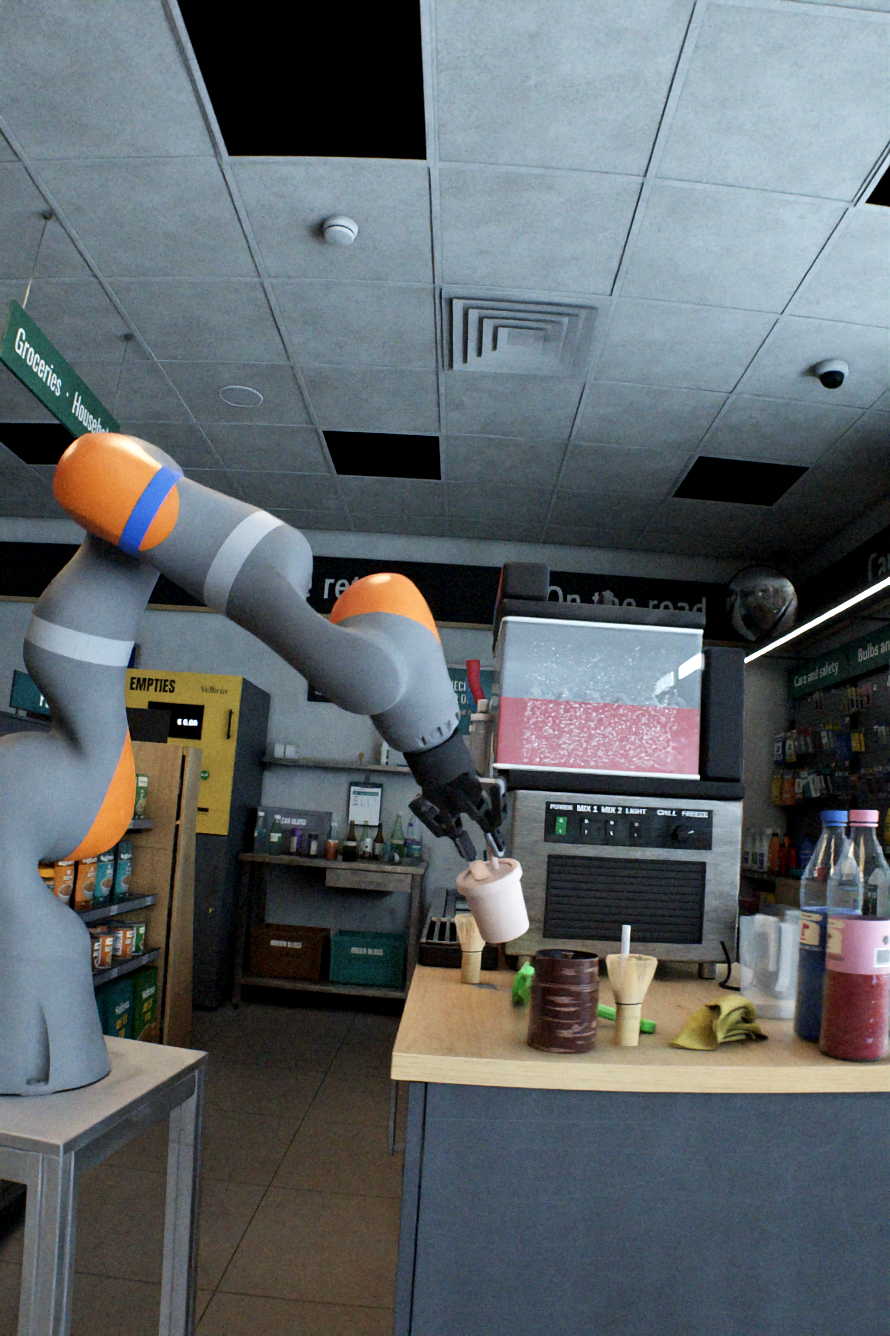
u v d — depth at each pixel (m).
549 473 4.405
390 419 3.898
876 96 1.848
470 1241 0.861
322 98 2.003
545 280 2.760
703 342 3.050
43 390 2.587
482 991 1.248
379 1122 2.972
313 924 5.142
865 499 4.358
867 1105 0.885
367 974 4.661
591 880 1.431
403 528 5.436
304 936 4.683
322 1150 2.660
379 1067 3.666
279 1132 2.782
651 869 1.434
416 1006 1.119
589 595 5.474
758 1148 0.878
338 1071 3.555
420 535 5.552
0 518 5.566
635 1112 0.886
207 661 5.408
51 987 0.988
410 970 4.534
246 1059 3.597
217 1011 4.396
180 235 2.591
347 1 1.712
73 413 2.817
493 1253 0.858
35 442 4.287
